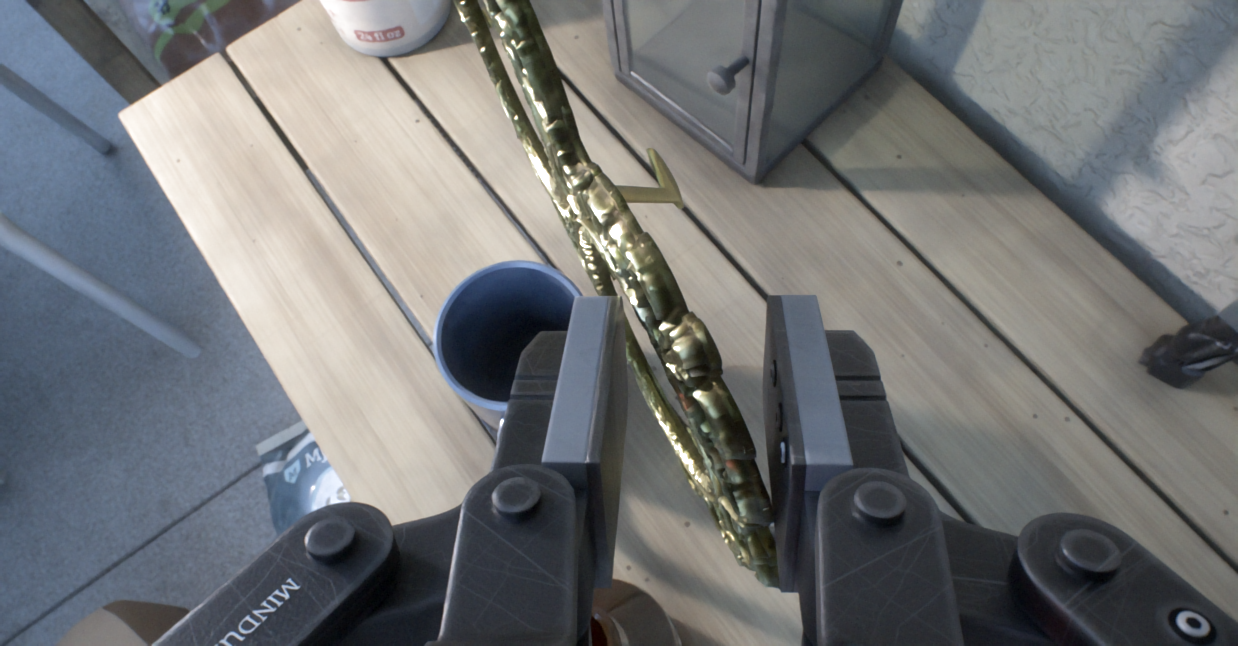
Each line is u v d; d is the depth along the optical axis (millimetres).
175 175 596
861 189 543
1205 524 452
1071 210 560
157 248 1454
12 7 1693
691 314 97
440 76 606
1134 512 457
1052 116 523
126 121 618
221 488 1290
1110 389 482
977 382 491
